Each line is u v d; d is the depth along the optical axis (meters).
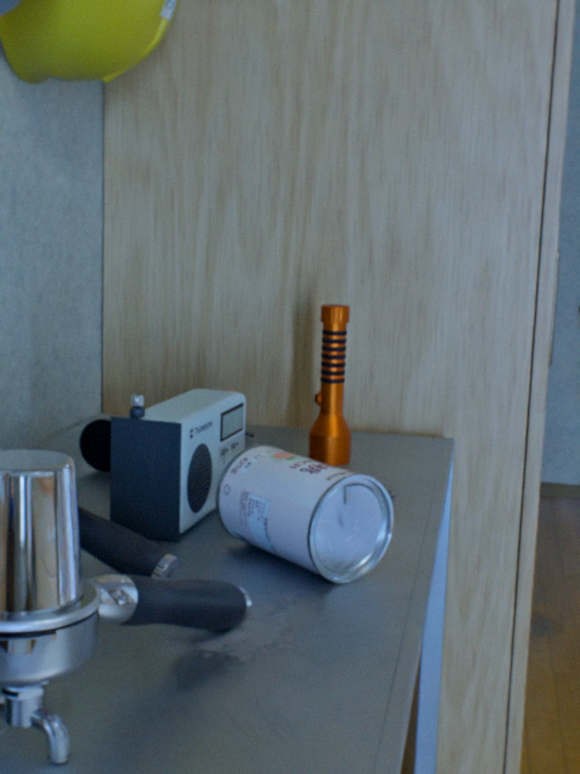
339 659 0.639
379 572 0.794
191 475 0.861
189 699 0.582
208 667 0.622
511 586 1.334
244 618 0.672
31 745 0.528
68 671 0.498
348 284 1.312
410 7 1.251
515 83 1.244
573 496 4.580
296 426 1.351
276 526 0.771
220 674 0.614
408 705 0.585
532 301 1.277
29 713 0.515
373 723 0.562
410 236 1.291
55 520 0.492
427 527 0.909
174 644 0.653
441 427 1.319
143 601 0.575
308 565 0.761
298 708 0.576
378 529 0.785
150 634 0.667
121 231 1.352
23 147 1.119
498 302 1.284
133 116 1.327
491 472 1.316
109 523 0.748
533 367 1.291
